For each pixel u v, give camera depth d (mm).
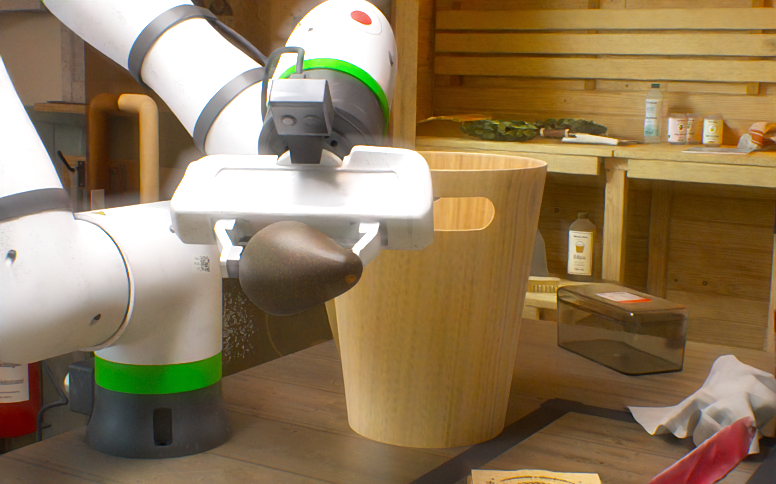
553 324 1824
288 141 869
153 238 1125
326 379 1476
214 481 1107
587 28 4478
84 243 1058
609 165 3962
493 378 1225
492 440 1246
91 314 1048
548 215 4701
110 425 1178
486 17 4700
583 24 4483
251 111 1080
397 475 1133
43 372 2990
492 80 4765
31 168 1031
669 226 4421
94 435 1191
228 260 820
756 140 3924
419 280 1168
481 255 1170
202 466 1147
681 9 4275
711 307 4386
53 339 1021
